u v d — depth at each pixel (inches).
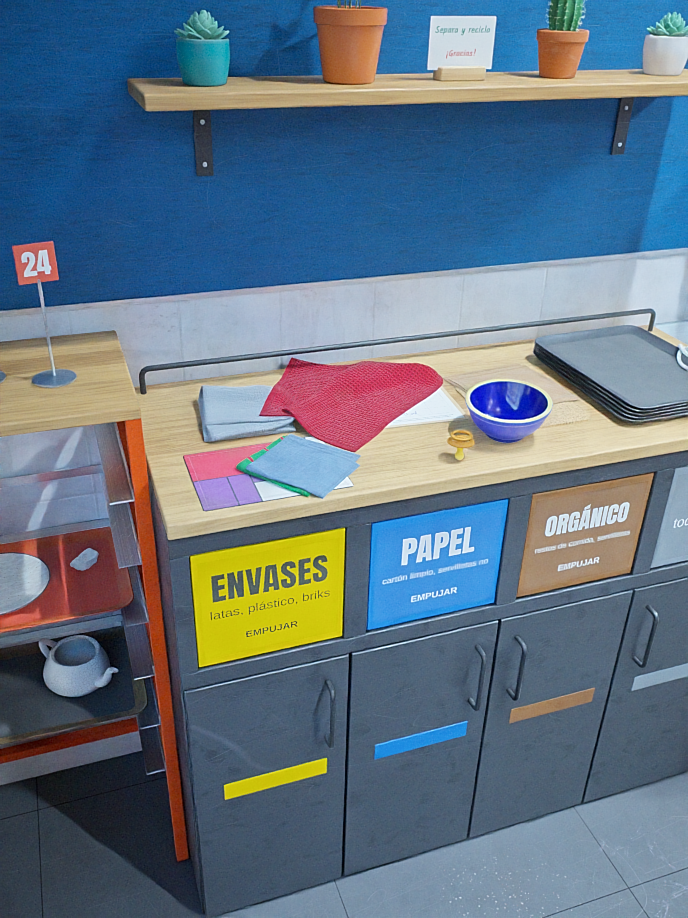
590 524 61.78
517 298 73.09
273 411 59.92
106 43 53.78
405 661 62.07
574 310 75.67
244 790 63.07
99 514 69.94
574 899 71.71
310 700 60.78
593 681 70.77
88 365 57.10
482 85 55.40
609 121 67.85
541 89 56.36
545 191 68.99
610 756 77.11
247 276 64.22
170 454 56.42
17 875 72.64
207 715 58.17
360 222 65.09
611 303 76.64
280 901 71.04
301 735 62.25
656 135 69.85
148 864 73.73
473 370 69.18
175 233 60.91
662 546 65.62
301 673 59.18
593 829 77.57
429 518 56.43
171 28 54.57
